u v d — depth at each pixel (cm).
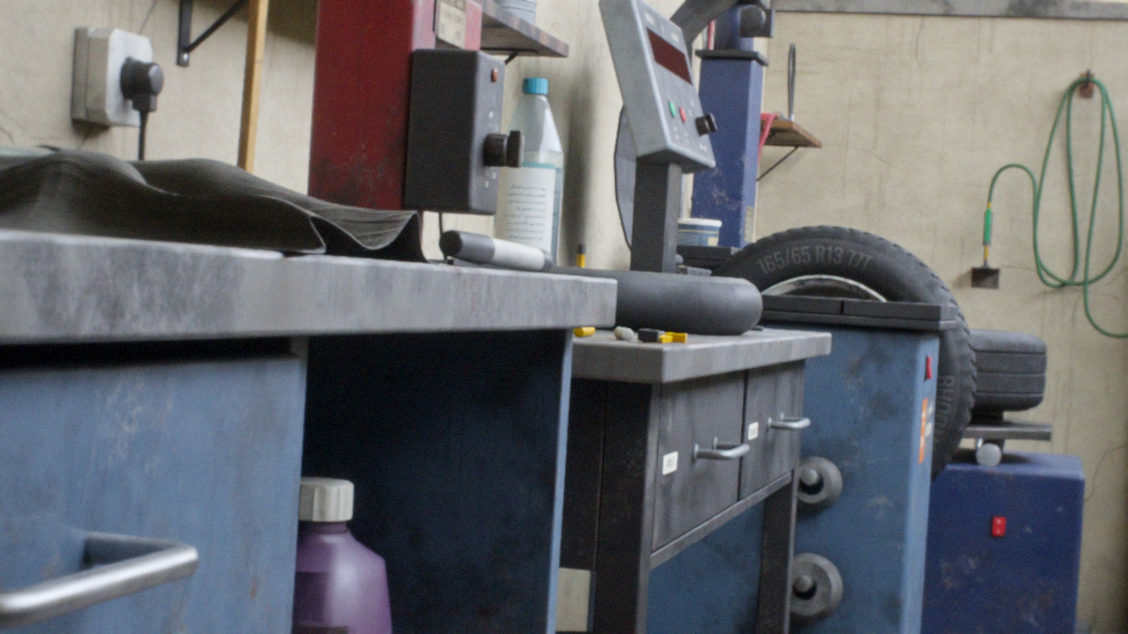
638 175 321.3
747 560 300.9
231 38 209.0
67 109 175.6
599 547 166.5
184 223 76.3
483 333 119.4
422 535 120.4
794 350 232.0
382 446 121.1
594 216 377.5
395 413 120.8
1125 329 554.5
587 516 166.7
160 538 64.0
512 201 254.1
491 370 119.3
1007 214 562.4
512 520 119.0
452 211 161.5
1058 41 558.8
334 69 163.7
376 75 162.8
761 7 422.4
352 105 163.4
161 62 193.2
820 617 294.6
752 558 300.7
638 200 321.3
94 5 179.2
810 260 343.5
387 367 121.0
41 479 56.1
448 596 120.0
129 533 61.8
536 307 101.3
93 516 59.4
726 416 204.6
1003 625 384.3
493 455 119.3
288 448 74.3
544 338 118.5
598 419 166.5
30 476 55.5
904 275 339.4
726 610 301.7
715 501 201.2
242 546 70.6
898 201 570.0
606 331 197.2
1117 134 549.3
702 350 170.7
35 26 169.3
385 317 78.5
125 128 186.7
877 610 296.1
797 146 560.2
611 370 155.9
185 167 85.6
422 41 164.1
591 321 113.6
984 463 388.0
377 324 77.6
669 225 322.3
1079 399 557.6
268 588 73.3
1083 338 557.3
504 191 254.9
